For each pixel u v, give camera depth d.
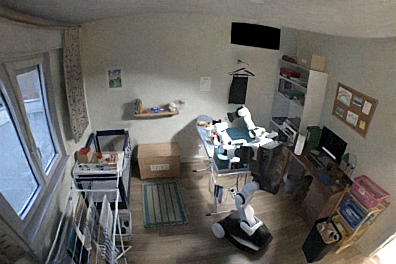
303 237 2.330
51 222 1.467
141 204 2.894
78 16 1.659
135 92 3.128
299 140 2.698
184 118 3.497
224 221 2.395
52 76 1.721
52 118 1.859
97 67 2.809
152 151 3.341
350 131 2.272
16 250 0.875
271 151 1.723
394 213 1.637
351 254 1.952
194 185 3.329
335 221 2.360
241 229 2.360
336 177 2.298
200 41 2.959
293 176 3.184
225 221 2.396
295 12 1.383
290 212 2.778
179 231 2.514
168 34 2.819
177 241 2.370
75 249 1.274
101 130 3.288
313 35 2.733
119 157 2.570
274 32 1.137
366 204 1.675
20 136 1.256
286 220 2.646
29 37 1.098
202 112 3.511
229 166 2.177
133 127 3.387
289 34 3.117
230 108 3.577
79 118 2.233
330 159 2.682
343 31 1.679
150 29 2.729
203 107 3.473
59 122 1.962
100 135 3.283
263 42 1.153
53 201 1.604
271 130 3.878
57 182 1.719
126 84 3.039
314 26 1.987
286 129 3.286
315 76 2.568
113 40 2.679
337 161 2.395
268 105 3.695
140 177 3.434
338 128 2.522
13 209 1.073
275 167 1.872
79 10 1.327
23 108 1.273
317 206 2.253
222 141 2.076
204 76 3.231
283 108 3.747
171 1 1.547
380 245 1.759
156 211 2.793
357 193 1.871
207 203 2.985
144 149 3.382
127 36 2.702
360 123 2.060
